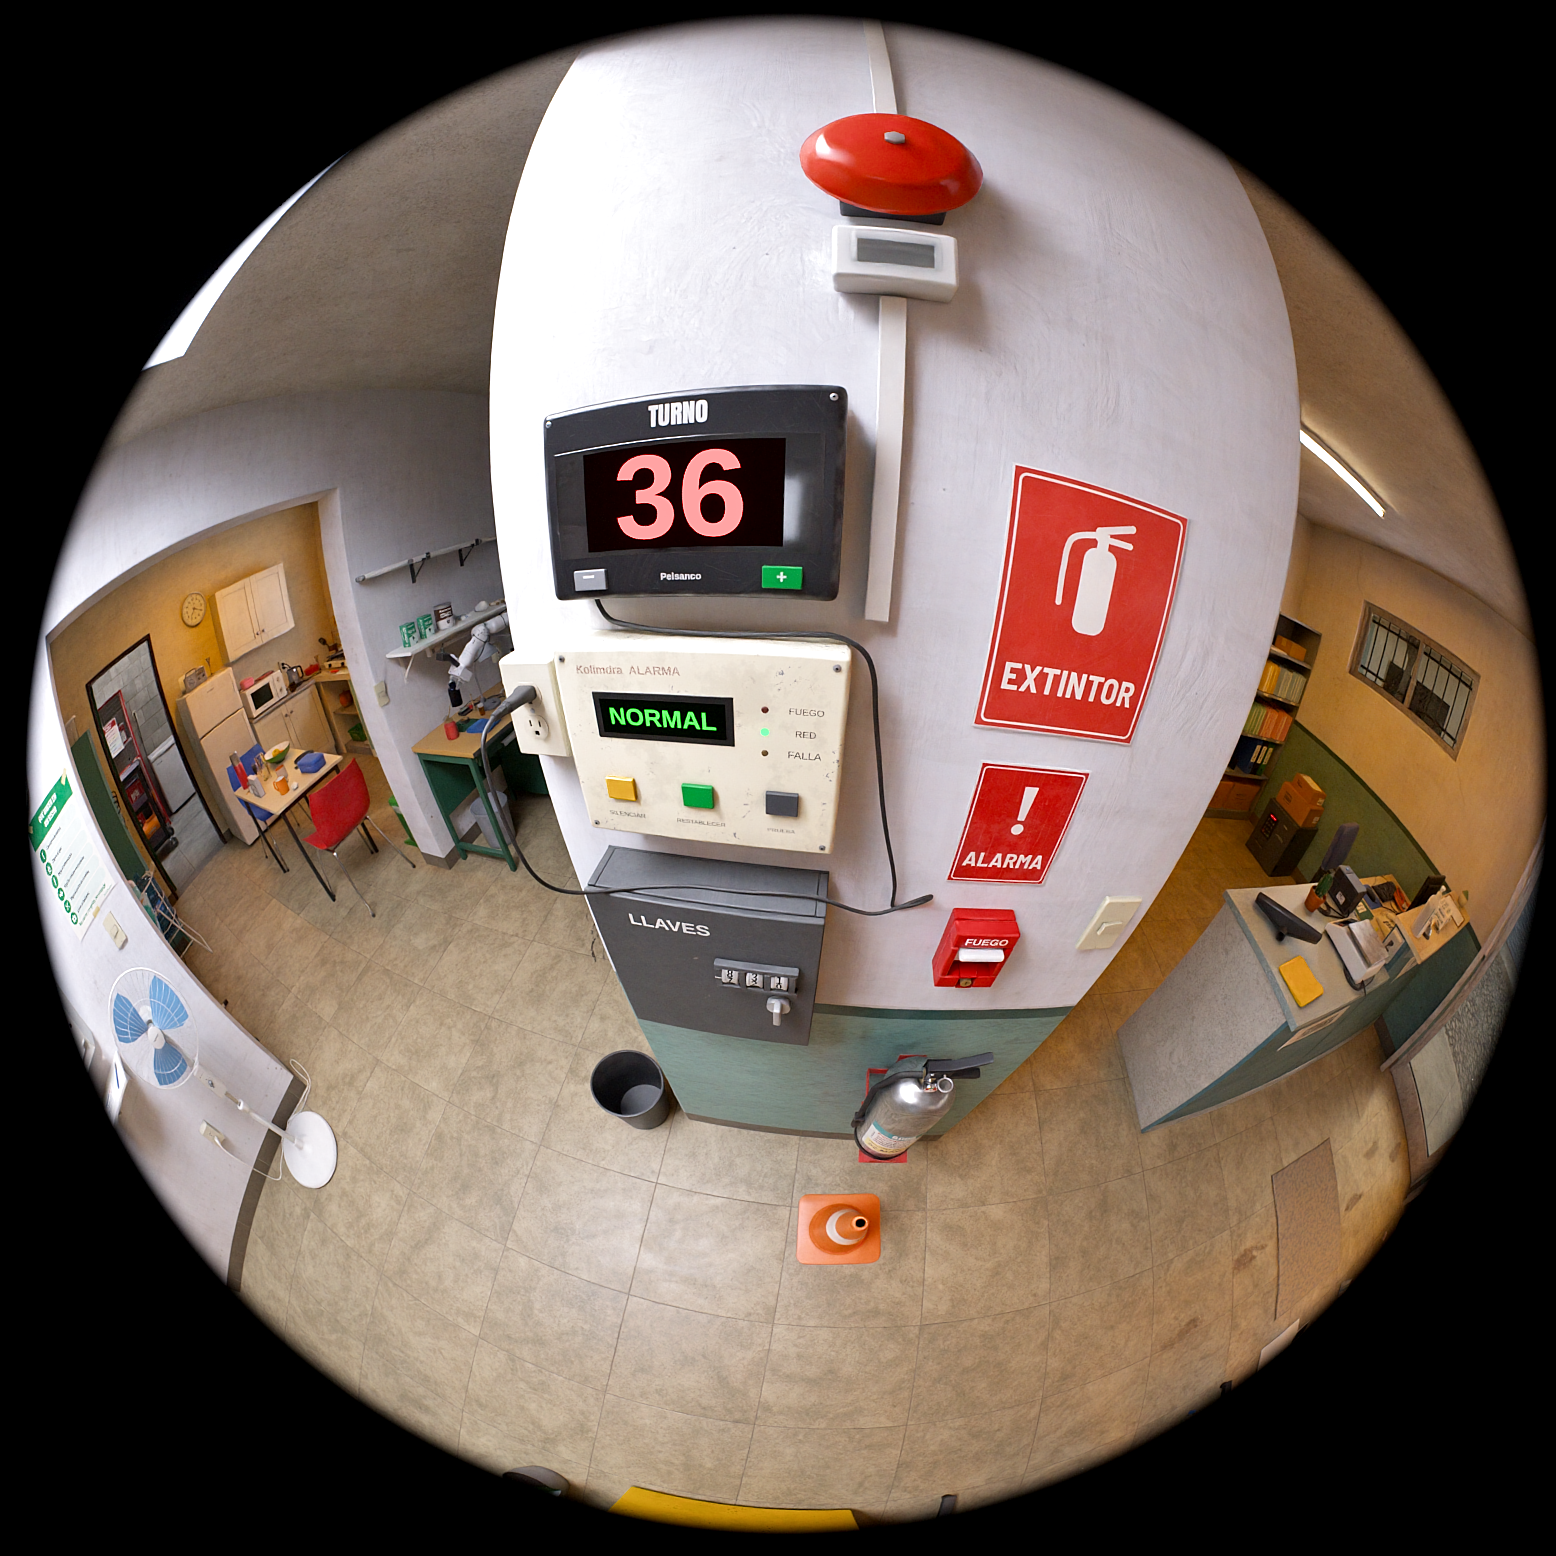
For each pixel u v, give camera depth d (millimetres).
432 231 286
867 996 745
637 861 590
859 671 444
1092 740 446
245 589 1881
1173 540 314
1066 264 185
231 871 1851
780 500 321
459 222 305
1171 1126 1108
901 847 555
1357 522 1001
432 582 1928
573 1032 1622
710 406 284
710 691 407
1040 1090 1409
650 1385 448
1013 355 260
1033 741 458
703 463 309
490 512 2241
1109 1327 447
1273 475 235
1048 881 560
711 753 442
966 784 496
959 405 297
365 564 1441
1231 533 291
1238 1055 822
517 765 2750
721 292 257
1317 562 1747
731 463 308
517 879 2326
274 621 2331
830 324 270
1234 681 373
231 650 1880
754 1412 390
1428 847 785
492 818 2157
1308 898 952
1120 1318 462
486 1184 989
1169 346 204
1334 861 1438
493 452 346
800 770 441
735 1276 873
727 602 422
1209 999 1059
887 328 258
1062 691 420
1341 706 1728
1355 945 669
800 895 540
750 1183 1177
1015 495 330
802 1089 1037
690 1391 451
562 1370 418
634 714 428
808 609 418
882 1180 1181
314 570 2826
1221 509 282
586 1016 1696
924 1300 766
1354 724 1594
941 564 378
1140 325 202
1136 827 497
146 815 1504
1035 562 359
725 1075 1038
